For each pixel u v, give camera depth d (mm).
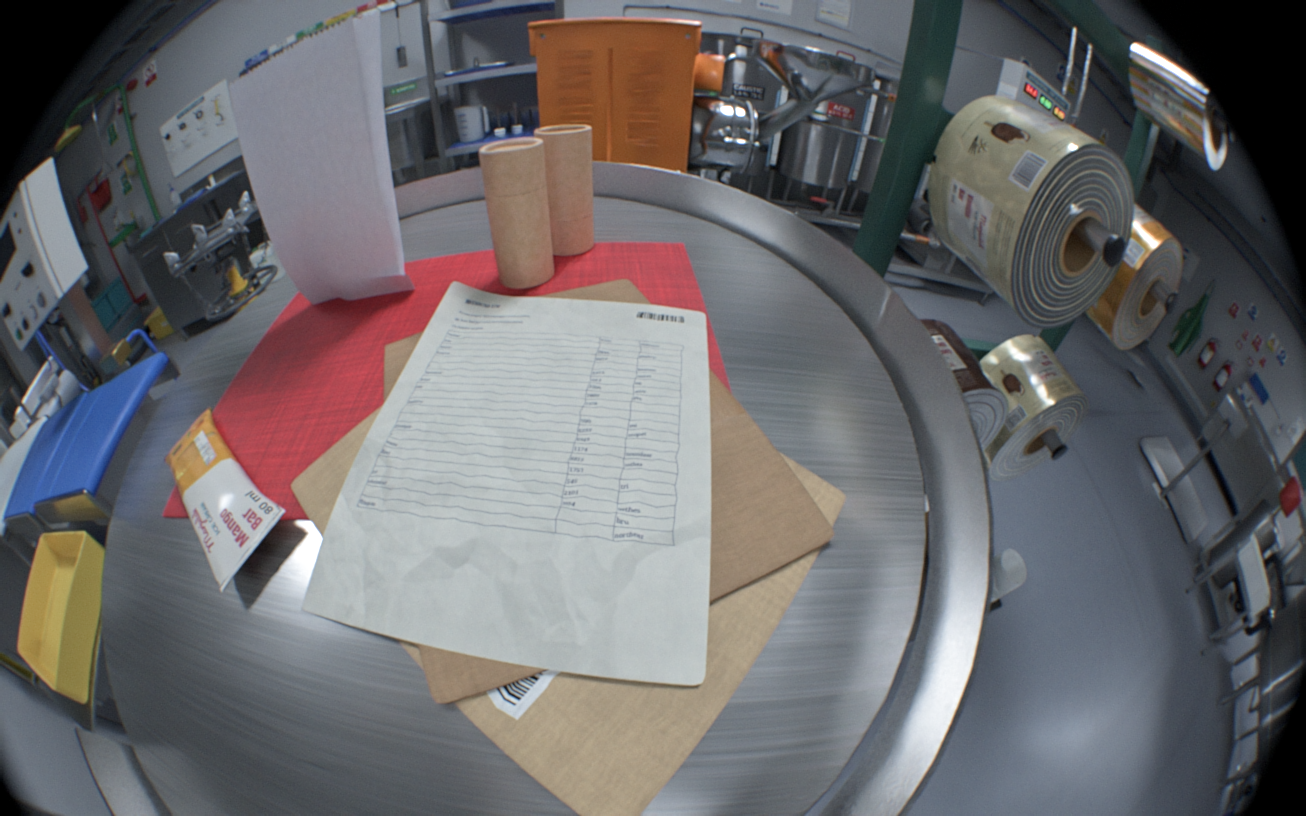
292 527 213
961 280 1916
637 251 398
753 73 1289
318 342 318
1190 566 939
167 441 253
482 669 172
